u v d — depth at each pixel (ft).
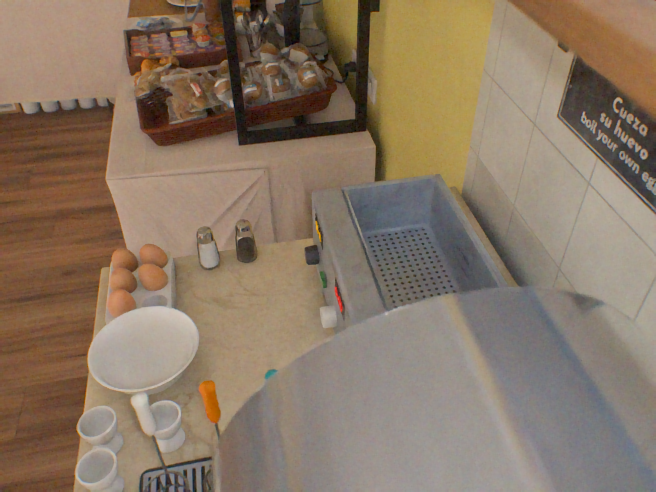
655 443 1.175
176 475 2.624
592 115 2.373
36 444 5.939
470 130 3.621
